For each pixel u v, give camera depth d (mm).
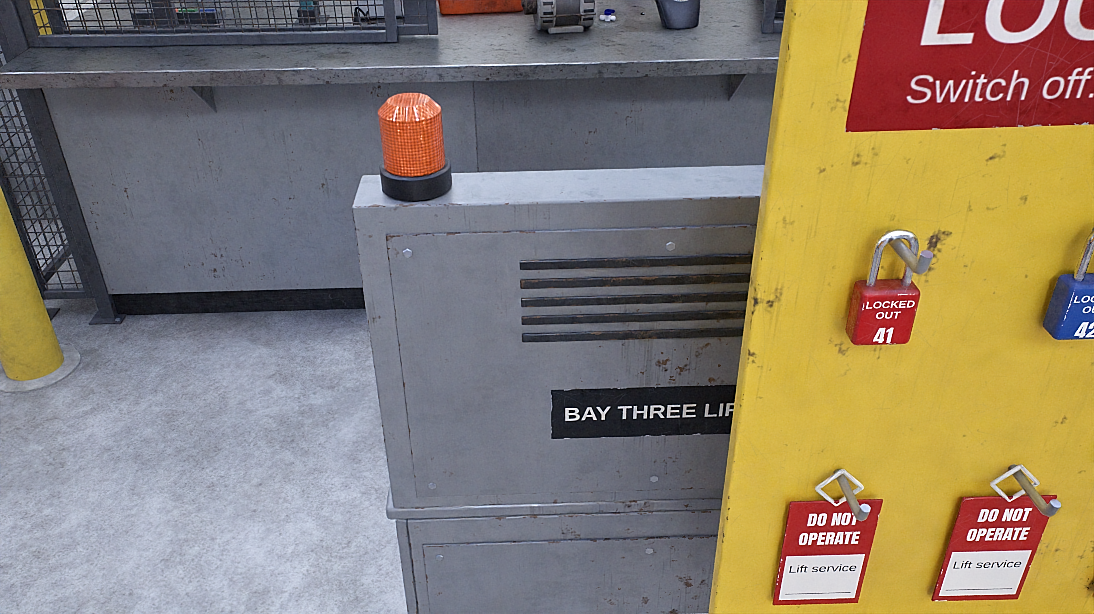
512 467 1053
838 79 521
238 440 2665
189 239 3070
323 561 2273
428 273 911
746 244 904
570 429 1025
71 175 2936
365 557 2281
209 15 2890
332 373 2936
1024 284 600
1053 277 598
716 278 920
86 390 2880
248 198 2996
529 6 2762
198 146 2895
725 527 713
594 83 2823
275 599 2177
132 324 3196
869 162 550
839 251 582
